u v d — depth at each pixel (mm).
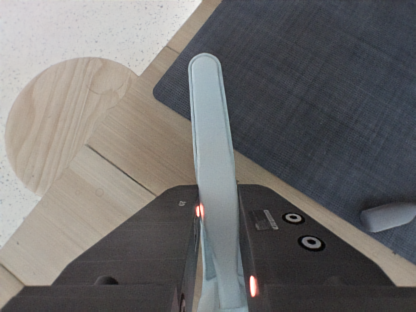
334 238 80
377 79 171
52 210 159
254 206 101
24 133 490
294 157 161
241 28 180
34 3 1098
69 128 493
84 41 1054
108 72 512
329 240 79
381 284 61
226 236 105
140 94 174
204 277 139
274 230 85
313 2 184
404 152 160
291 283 62
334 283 54
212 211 112
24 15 1086
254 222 89
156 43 1045
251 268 74
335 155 160
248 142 163
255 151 162
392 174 157
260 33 179
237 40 178
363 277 64
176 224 90
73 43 1053
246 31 180
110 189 161
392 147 161
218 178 122
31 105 502
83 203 159
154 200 109
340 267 67
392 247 149
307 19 181
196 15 186
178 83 172
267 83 171
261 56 176
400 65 172
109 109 499
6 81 1023
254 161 161
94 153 166
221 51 177
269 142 163
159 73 177
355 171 158
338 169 159
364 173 158
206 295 130
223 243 104
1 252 154
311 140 163
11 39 1063
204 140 133
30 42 1058
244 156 164
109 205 159
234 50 177
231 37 179
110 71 512
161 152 165
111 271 68
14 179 940
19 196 926
